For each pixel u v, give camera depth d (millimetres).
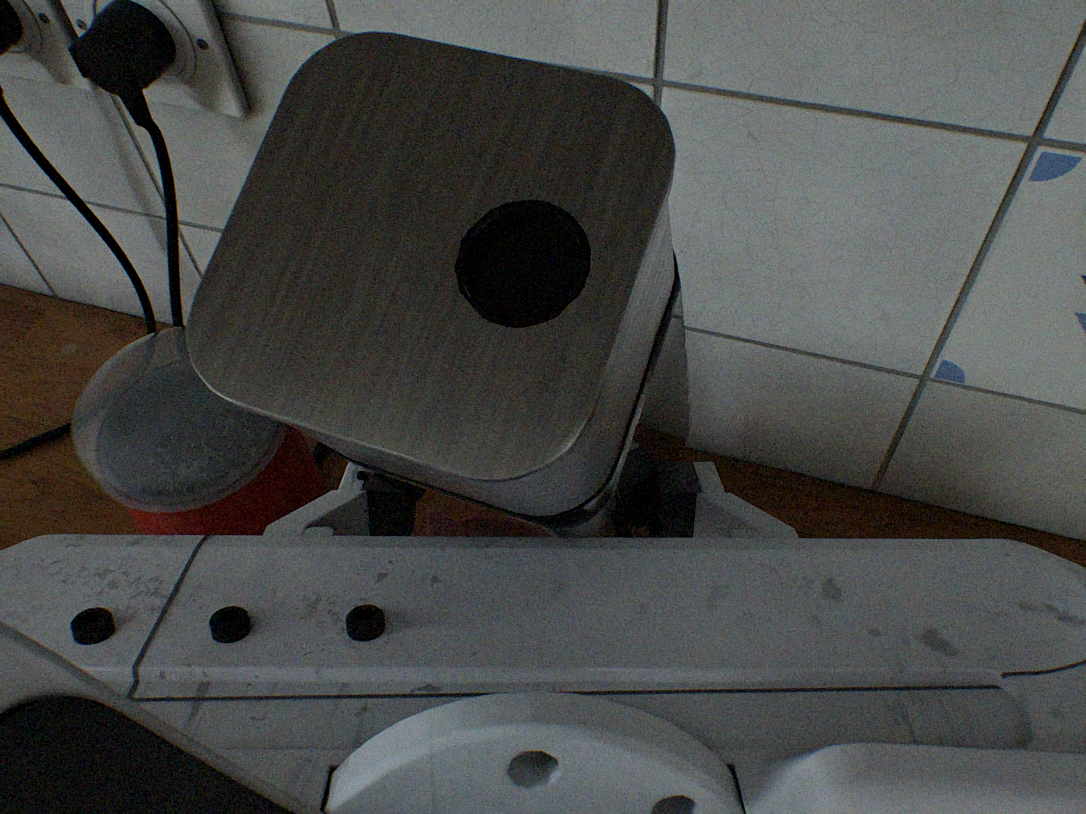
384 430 121
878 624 150
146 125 461
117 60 424
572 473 134
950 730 132
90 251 633
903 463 541
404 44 136
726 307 485
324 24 421
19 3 455
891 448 536
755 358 509
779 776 117
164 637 144
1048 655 143
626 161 125
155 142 472
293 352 126
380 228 129
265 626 147
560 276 126
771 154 402
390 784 112
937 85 354
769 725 133
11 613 148
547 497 139
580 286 122
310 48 434
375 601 153
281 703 135
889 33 344
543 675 139
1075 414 467
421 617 149
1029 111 350
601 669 139
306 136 135
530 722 110
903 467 544
